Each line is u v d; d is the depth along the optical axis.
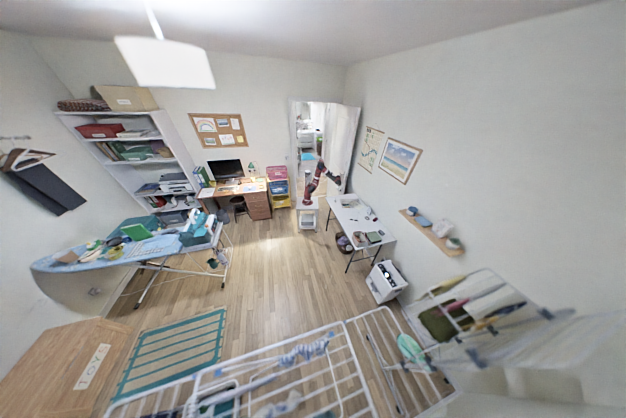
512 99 0.826
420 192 1.458
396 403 1.331
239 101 2.206
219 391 1.330
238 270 2.231
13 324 1.133
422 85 1.280
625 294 0.617
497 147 0.912
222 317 1.763
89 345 1.263
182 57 0.661
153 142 2.181
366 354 1.577
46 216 1.391
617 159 0.593
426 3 0.667
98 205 1.822
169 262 2.275
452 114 1.107
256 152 2.735
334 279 2.196
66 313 1.420
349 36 1.115
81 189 1.681
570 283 0.741
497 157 0.919
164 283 2.032
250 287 2.050
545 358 0.855
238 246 2.567
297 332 1.693
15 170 1.105
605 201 0.629
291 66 2.122
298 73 2.193
